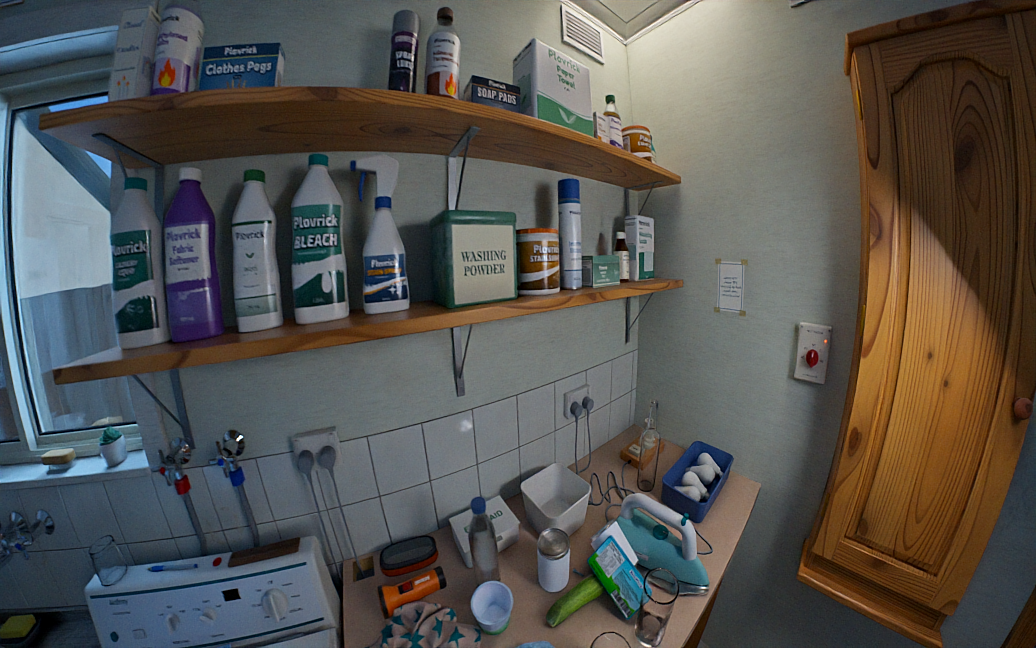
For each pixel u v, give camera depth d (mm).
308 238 396
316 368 521
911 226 278
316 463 495
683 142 902
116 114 128
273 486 449
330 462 494
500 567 600
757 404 731
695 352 942
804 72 498
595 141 652
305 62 438
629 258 951
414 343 657
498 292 581
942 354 229
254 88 257
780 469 647
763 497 689
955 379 203
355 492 570
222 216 374
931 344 250
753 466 732
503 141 608
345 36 481
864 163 364
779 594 586
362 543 577
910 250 284
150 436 267
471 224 535
